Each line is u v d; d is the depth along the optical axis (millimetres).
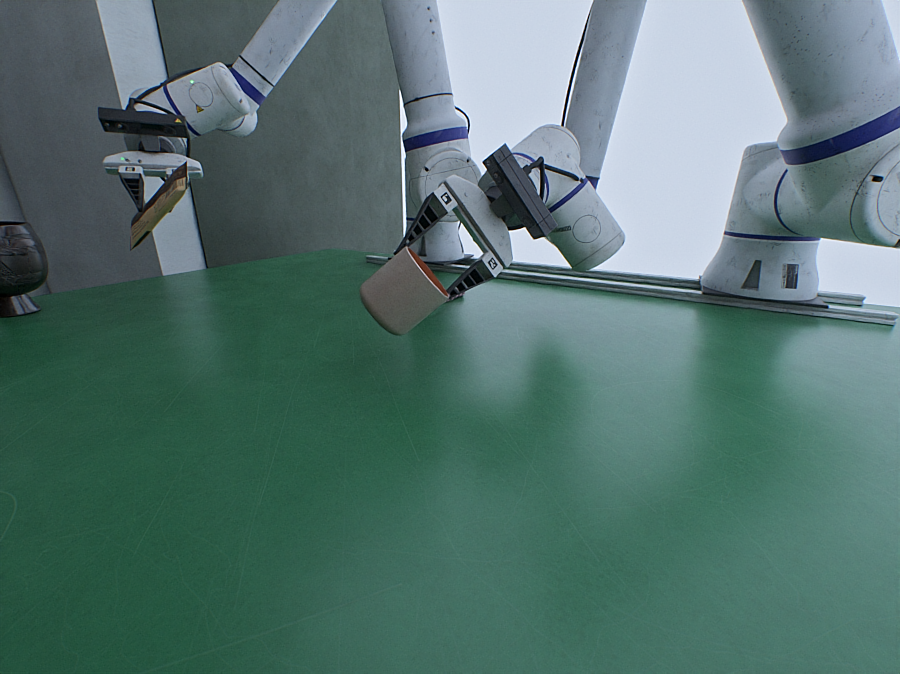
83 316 702
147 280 979
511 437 368
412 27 799
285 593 224
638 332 647
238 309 751
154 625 207
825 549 255
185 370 498
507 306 786
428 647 199
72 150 1229
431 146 866
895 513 285
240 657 194
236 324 668
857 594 227
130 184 663
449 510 284
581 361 535
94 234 1326
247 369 502
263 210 1417
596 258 627
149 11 1039
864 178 527
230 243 1332
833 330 665
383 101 1858
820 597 225
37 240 701
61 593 223
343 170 1715
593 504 290
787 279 740
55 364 511
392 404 423
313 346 577
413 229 479
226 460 334
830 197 575
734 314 747
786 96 565
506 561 245
